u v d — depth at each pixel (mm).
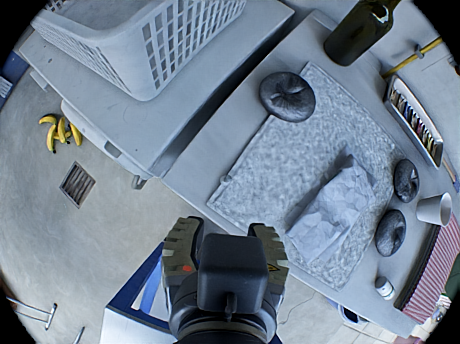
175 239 147
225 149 374
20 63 981
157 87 353
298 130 390
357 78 430
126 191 1162
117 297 386
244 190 368
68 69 356
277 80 358
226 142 376
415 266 413
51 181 1093
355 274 388
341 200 372
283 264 136
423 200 411
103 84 365
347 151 399
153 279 933
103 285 1088
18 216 1023
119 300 378
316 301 1246
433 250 387
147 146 368
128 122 366
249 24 417
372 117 420
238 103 385
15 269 967
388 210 411
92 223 1116
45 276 1020
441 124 427
